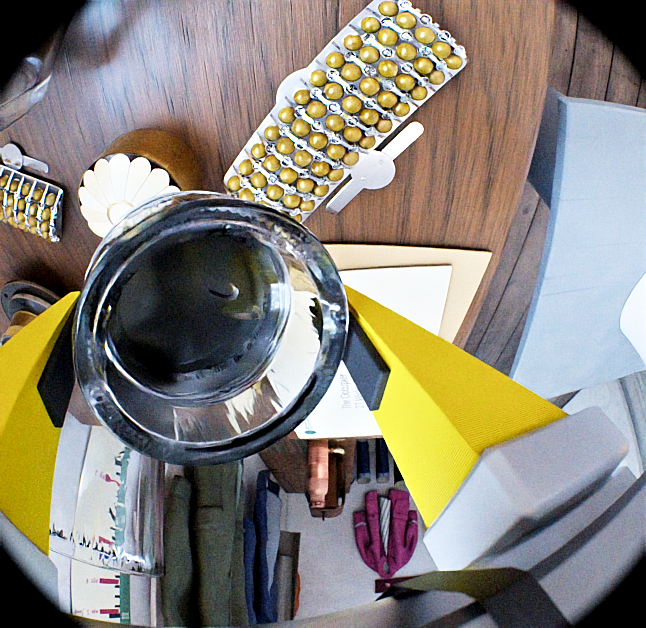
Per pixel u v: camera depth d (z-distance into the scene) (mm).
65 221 148
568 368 309
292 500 2205
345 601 1734
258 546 1028
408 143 126
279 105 114
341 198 147
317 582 1829
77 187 134
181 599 478
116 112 108
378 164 133
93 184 108
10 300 167
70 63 84
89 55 85
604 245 184
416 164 134
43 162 118
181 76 102
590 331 259
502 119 114
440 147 127
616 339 271
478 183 139
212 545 604
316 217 156
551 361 296
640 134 117
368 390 65
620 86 608
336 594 1769
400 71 101
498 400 50
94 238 159
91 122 109
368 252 168
